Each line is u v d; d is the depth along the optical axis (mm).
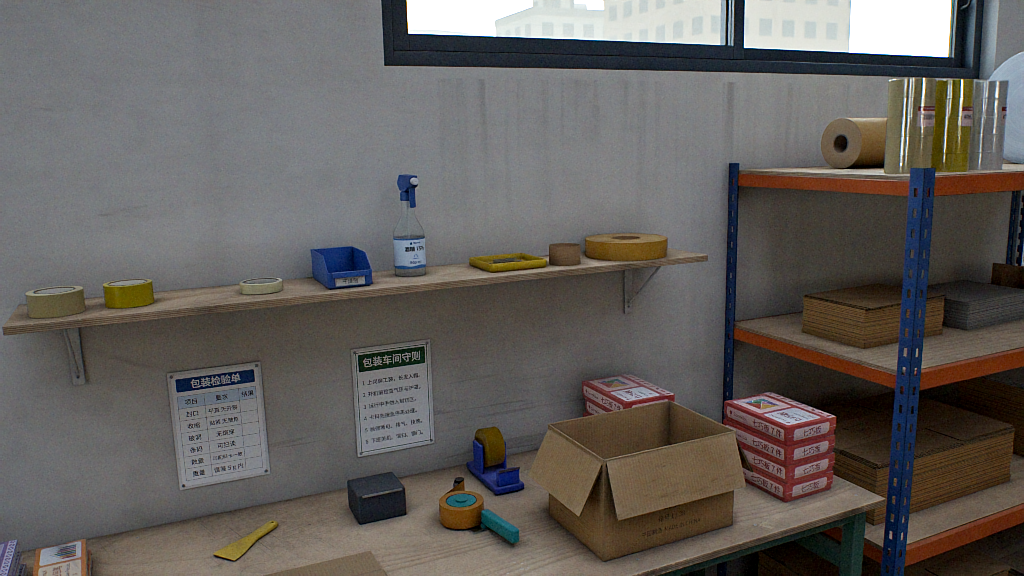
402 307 2119
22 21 1655
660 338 2498
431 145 2082
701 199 2480
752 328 2494
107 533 1891
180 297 1769
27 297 1584
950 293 2506
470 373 2236
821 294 2391
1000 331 2371
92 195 1765
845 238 2773
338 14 1930
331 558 1763
